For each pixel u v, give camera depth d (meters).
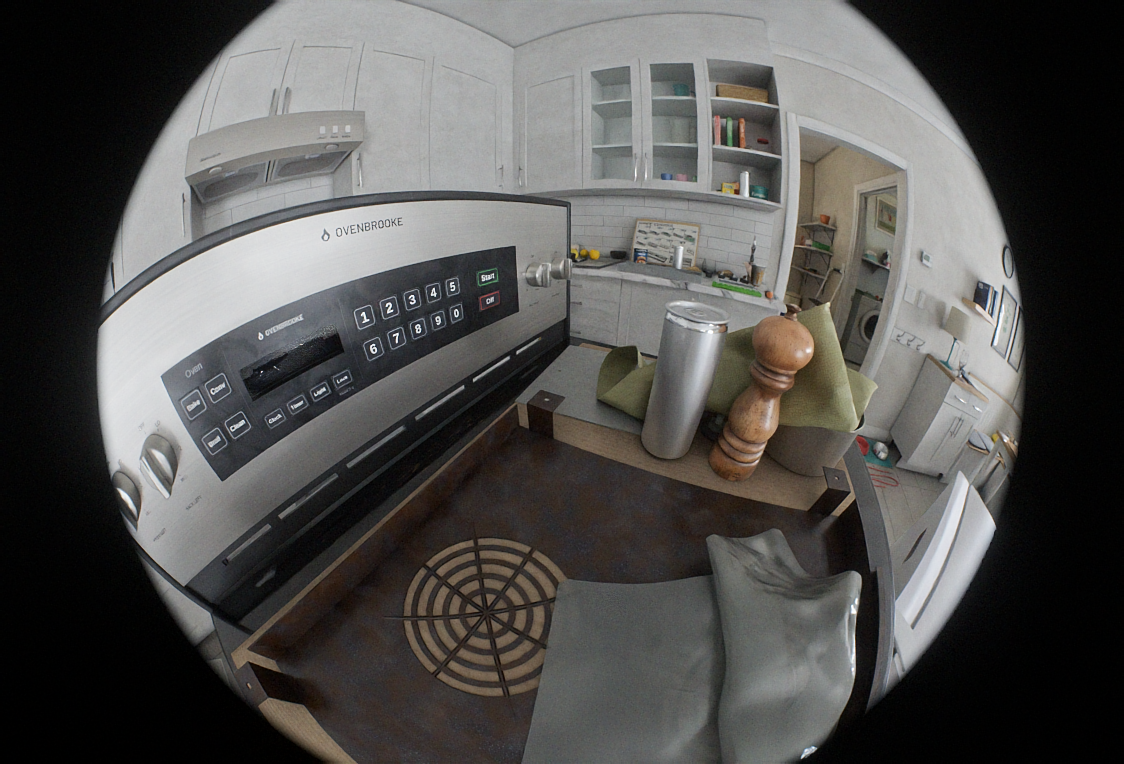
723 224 1.406
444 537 0.184
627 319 1.443
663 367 0.226
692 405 0.223
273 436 0.136
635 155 1.192
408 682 0.072
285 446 0.149
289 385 0.148
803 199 2.462
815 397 0.170
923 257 0.564
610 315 1.485
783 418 0.205
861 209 1.255
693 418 0.231
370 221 0.180
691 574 0.152
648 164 1.216
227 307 0.090
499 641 0.115
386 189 0.958
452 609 0.132
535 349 0.489
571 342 0.543
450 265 0.271
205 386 0.078
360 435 0.221
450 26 0.656
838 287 1.792
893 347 0.958
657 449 0.259
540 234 0.402
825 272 2.199
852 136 0.580
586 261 1.578
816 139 1.443
